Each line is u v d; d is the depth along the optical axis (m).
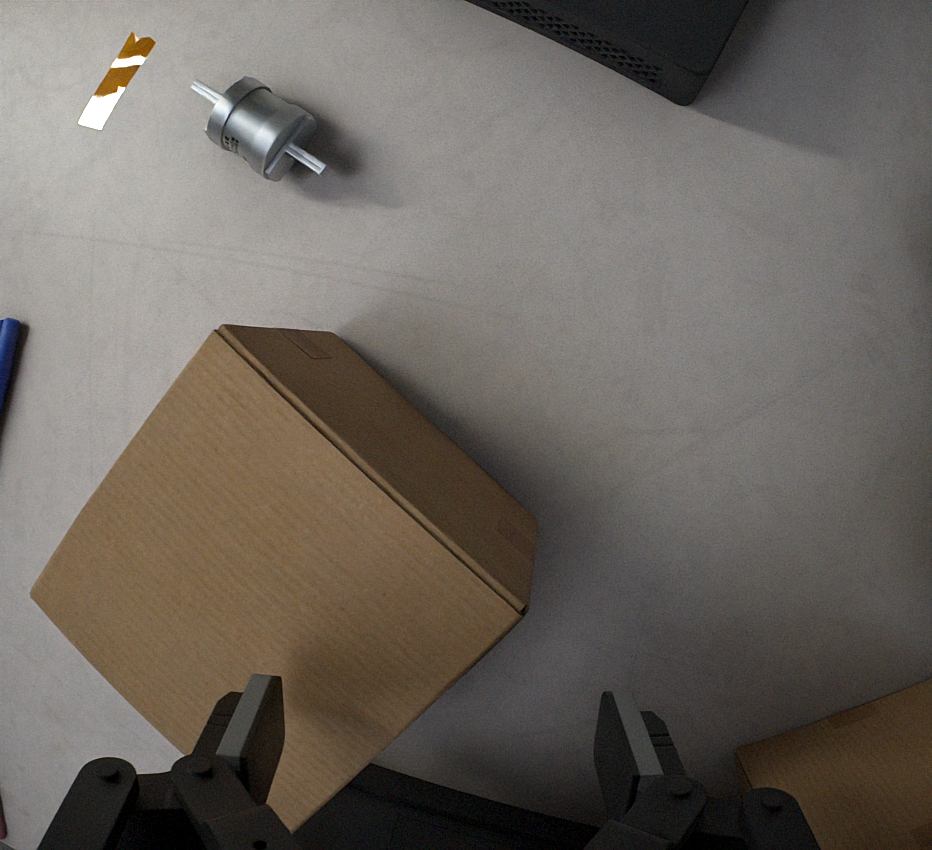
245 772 0.144
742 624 0.283
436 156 0.281
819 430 0.275
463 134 0.279
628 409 0.281
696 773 0.289
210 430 0.187
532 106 0.276
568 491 0.286
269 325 0.291
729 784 0.288
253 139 0.260
